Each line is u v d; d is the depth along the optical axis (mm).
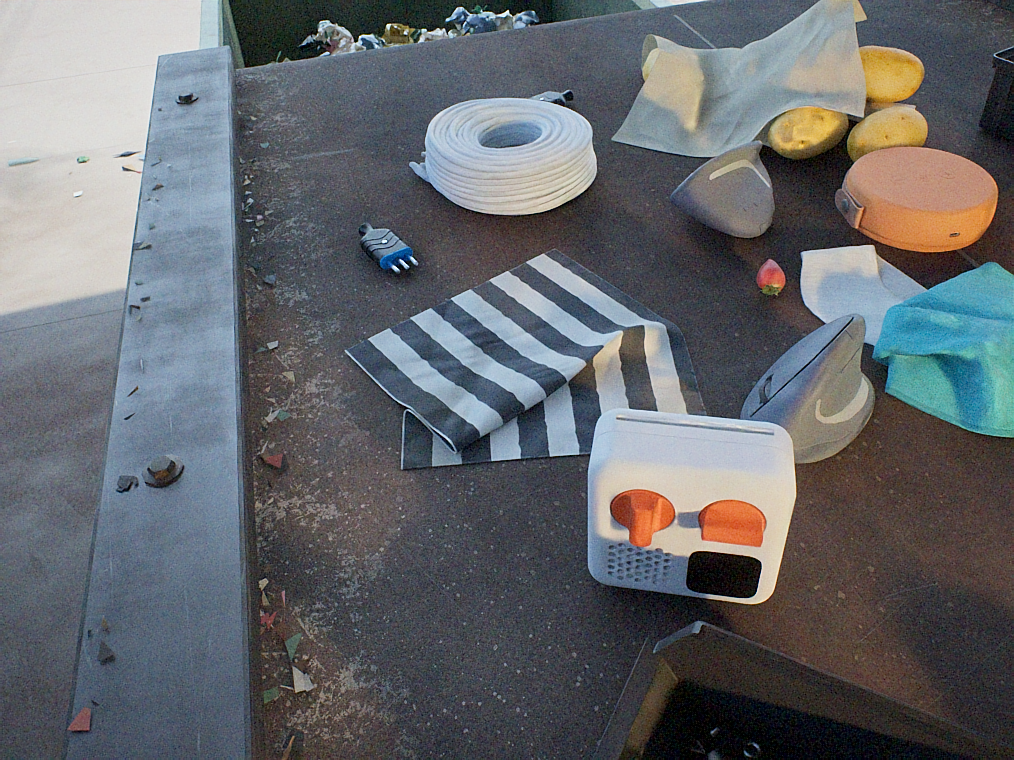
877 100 943
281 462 610
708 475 444
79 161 7589
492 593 522
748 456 451
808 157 891
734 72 1007
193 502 542
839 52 909
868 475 578
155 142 933
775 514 447
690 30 1200
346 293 764
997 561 522
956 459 585
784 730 420
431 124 878
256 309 749
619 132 971
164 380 633
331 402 658
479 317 727
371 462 608
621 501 462
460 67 1139
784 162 905
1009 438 597
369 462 608
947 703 457
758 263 769
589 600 515
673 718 431
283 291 771
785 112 881
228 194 839
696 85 985
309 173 936
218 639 468
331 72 1146
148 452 578
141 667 457
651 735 416
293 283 780
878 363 662
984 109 926
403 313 738
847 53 904
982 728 446
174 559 510
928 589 510
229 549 513
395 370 680
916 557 527
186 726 431
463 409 631
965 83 1030
